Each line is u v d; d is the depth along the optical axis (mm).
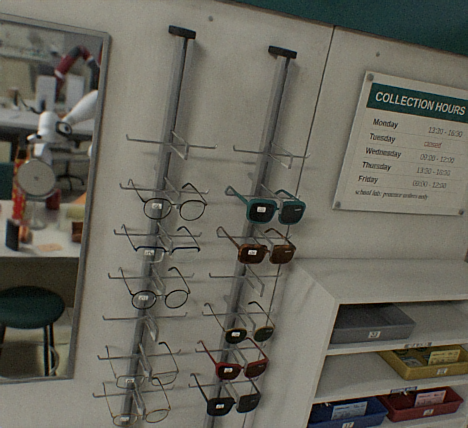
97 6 1021
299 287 1370
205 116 1182
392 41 1307
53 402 1275
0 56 973
